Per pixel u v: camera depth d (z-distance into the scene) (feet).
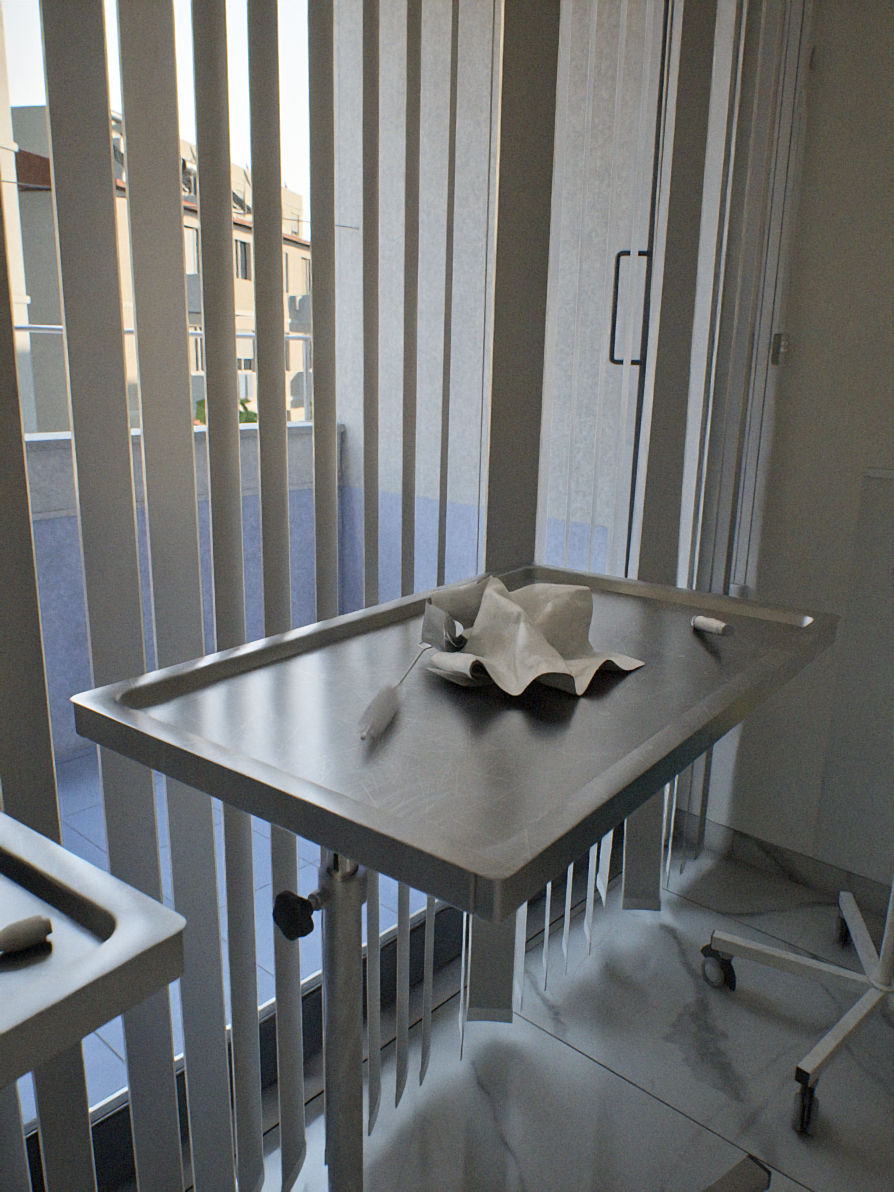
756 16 6.534
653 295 5.679
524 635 2.925
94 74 2.811
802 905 7.157
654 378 5.570
